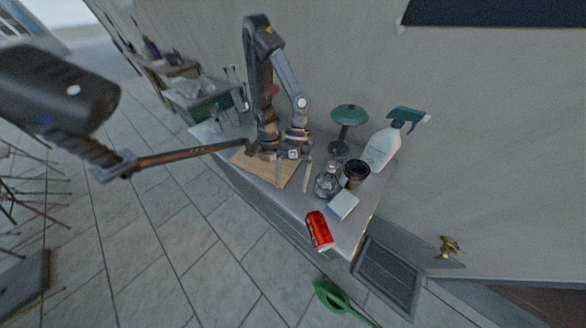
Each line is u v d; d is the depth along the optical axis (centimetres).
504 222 50.2
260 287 105.4
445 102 40.8
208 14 78.5
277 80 76.5
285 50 62.5
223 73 106.4
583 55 25.7
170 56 112.0
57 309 105.3
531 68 29.6
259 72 37.3
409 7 34.3
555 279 51.2
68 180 186.9
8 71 11.6
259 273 110.9
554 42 26.6
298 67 63.7
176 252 124.5
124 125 272.4
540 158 36.2
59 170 203.1
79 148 18.7
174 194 163.5
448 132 44.6
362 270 103.7
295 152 32.9
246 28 29.9
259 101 44.3
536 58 28.6
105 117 16.9
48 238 140.3
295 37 56.3
